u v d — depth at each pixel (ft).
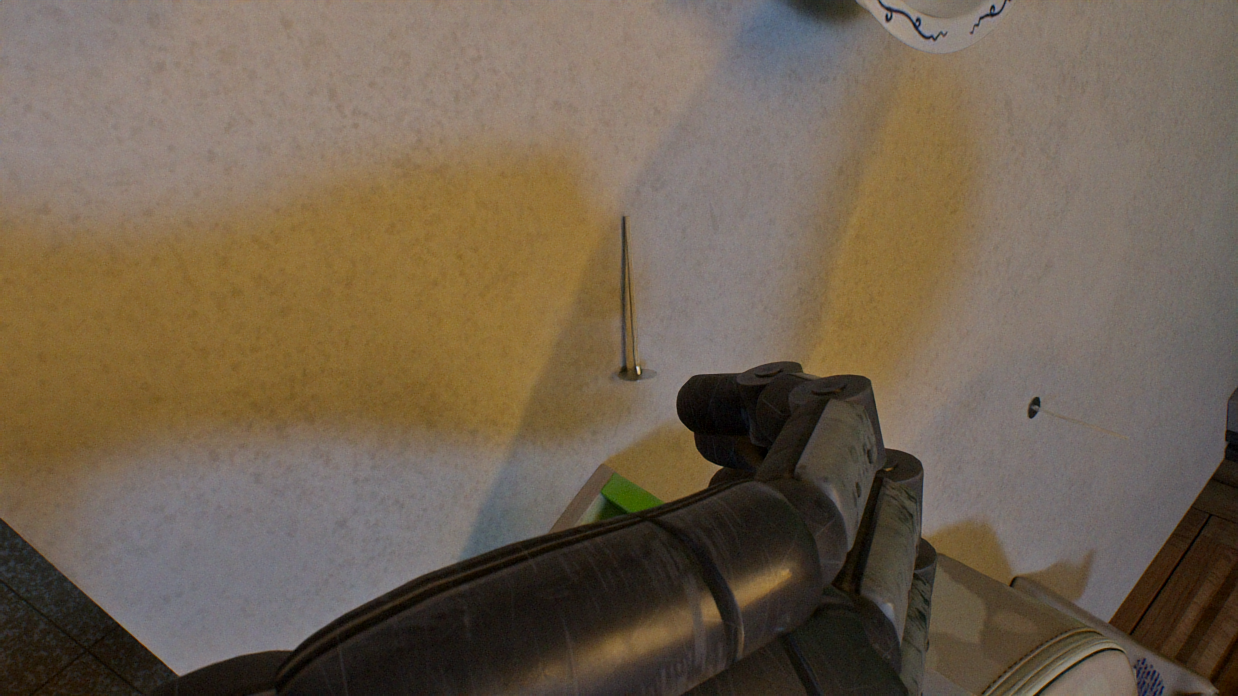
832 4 1.128
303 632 0.906
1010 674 1.301
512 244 0.935
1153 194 1.872
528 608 0.291
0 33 0.623
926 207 1.371
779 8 1.075
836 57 1.158
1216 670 3.172
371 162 0.818
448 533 0.984
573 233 0.979
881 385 1.425
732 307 1.164
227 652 0.860
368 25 0.783
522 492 1.033
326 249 0.815
